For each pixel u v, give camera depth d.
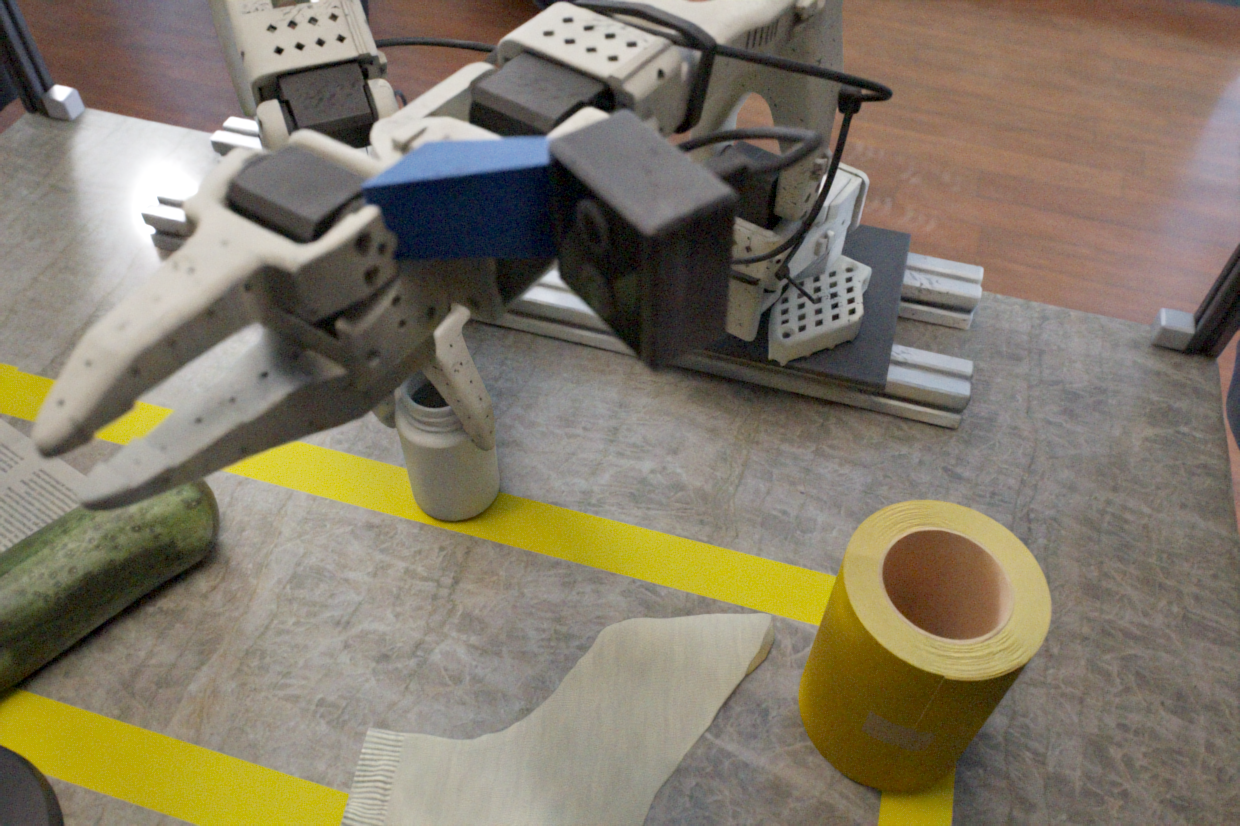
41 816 0.427
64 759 0.455
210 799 0.445
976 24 2.533
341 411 0.271
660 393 0.603
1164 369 0.623
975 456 0.577
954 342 0.635
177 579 0.516
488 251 0.249
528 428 0.584
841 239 0.591
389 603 0.509
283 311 0.265
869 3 2.591
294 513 0.543
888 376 0.574
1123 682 0.489
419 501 0.537
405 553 0.528
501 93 0.300
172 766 0.454
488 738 0.462
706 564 0.527
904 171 2.135
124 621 0.500
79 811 0.441
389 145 0.278
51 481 0.553
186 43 2.410
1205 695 0.485
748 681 0.485
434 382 0.467
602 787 0.449
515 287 0.277
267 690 0.478
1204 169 2.158
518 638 0.498
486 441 0.484
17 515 0.538
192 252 0.231
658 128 0.316
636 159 0.219
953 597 0.431
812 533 0.541
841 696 0.419
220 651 0.491
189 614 0.503
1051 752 0.466
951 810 0.447
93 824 0.437
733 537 0.538
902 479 0.565
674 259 0.211
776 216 0.490
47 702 0.472
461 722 0.470
